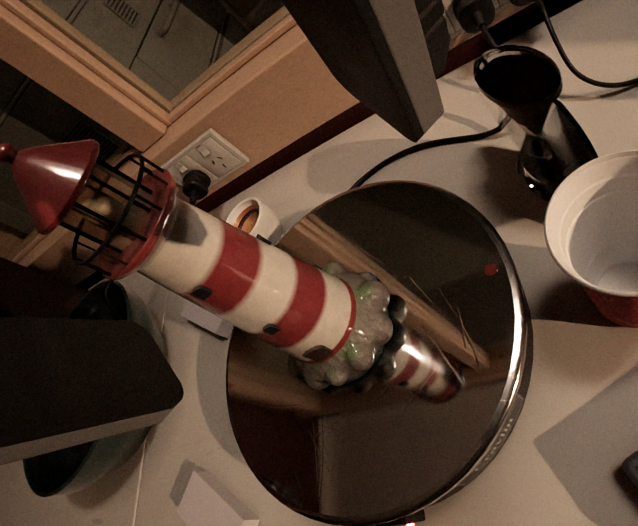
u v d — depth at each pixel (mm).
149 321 528
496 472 265
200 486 395
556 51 377
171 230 189
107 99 504
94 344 72
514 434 269
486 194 362
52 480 507
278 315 240
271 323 241
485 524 255
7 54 439
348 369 282
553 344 278
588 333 267
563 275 293
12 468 747
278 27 456
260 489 375
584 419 247
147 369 78
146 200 171
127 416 66
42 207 154
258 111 503
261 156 570
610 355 253
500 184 358
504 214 343
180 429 481
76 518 541
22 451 51
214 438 440
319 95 487
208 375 491
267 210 474
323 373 287
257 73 459
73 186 153
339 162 507
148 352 82
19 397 53
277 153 585
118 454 458
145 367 78
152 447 500
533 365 280
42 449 55
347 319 276
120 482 511
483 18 360
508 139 371
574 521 227
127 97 521
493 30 433
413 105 57
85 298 623
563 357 270
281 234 496
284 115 511
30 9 423
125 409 66
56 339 66
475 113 408
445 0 382
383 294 291
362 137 501
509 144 368
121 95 513
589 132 324
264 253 233
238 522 349
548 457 250
